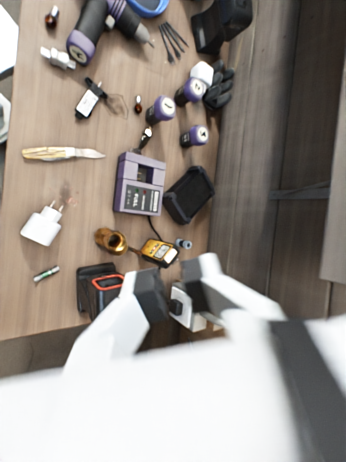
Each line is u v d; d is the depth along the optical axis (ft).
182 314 1.893
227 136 2.474
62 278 1.656
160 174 1.864
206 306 0.276
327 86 1.681
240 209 2.249
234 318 0.192
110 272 1.717
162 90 2.056
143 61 1.920
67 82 1.580
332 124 1.633
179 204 2.051
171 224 2.234
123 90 1.832
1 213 1.411
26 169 1.473
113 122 1.801
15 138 1.425
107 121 1.771
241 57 2.402
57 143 1.571
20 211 1.470
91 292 1.471
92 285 1.444
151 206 1.834
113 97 1.786
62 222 1.628
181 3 2.111
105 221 1.822
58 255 1.628
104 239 1.567
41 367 4.224
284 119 1.942
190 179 2.094
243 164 2.264
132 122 1.900
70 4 1.556
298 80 1.868
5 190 1.414
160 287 0.313
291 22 1.963
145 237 2.062
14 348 3.940
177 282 2.293
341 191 1.028
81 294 1.643
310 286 1.664
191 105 2.276
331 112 1.645
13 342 3.924
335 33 1.666
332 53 1.672
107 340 0.211
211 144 2.490
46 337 4.238
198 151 2.380
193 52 2.241
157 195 1.861
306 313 1.671
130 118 1.887
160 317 0.286
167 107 1.762
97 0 1.511
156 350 3.285
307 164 1.754
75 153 1.626
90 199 1.736
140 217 2.015
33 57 1.451
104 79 1.733
